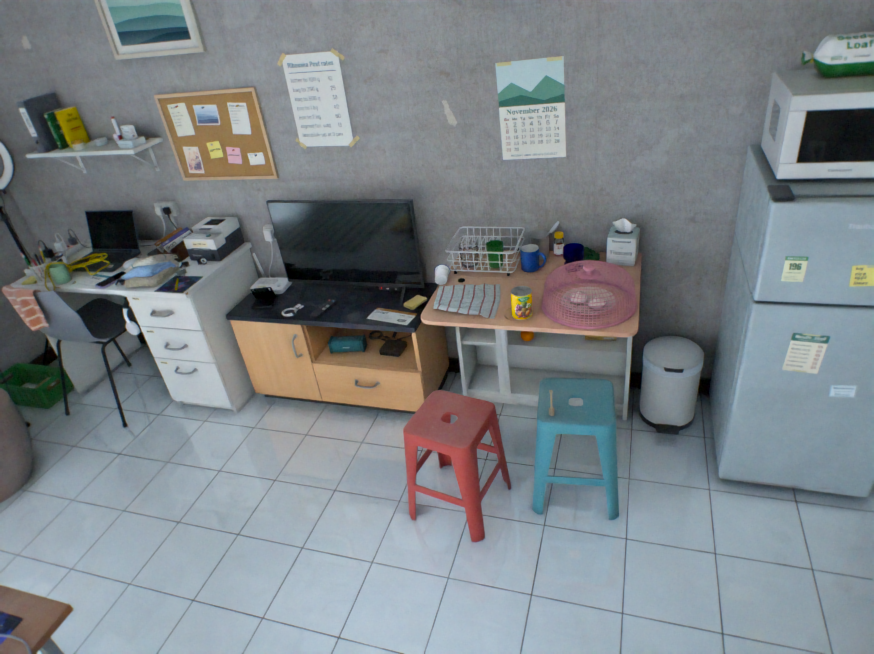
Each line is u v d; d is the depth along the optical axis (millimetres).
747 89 2092
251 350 2967
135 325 2939
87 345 3440
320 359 2902
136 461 2885
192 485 2699
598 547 2171
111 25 2693
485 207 2636
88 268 3025
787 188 1750
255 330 2881
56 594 2284
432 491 2235
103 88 2903
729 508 2243
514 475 2515
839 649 1773
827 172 1762
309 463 2728
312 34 2451
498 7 2190
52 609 1366
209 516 2528
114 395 3078
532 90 2311
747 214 2082
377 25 2354
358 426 2905
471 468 2100
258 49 2557
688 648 1830
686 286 2553
